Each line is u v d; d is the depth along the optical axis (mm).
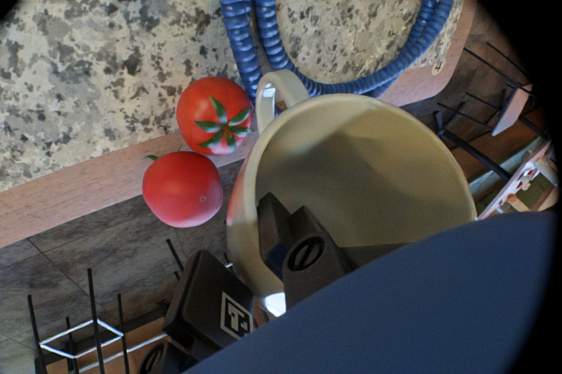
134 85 178
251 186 87
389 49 260
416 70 305
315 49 223
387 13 227
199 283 87
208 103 172
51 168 188
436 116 1879
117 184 227
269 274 82
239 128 190
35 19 124
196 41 176
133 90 180
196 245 1647
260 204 91
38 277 1215
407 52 248
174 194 186
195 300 80
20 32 124
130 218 1250
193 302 79
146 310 1915
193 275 89
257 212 91
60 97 159
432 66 314
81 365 1683
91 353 1740
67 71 151
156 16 154
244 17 149
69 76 154
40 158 178
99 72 161
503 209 1824
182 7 157
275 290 85
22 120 156
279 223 74
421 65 301
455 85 1779
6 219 196
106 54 156
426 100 1733
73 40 142
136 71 172
